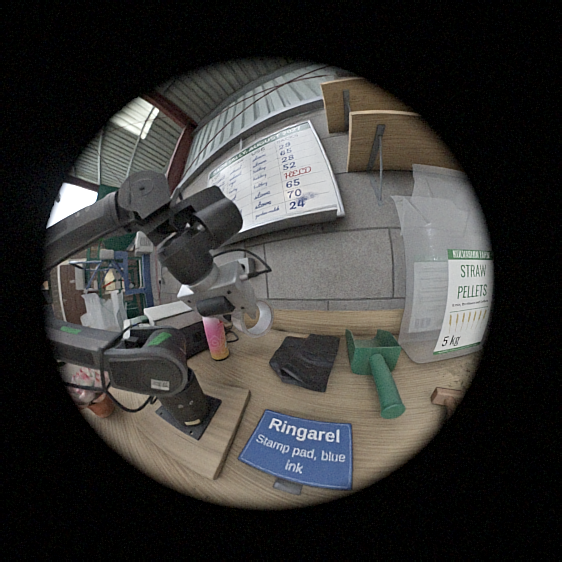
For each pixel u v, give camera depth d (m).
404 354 0.170
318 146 0.289
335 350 0.265
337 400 0.136
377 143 0.139
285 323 0.445
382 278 0.308
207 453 0.055
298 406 0.143
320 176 0.317
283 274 0.480
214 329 0.274
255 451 0.065
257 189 0.440
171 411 0.080
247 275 0.164
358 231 0.330
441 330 0.093
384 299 0.308
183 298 0.160
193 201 0.108
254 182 0.442
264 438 0.083
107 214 0.051
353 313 0.328
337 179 0.327
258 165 0.422
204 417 0.104
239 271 0.168
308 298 0.442
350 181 0.306
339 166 0.310
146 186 0.067
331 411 0.119
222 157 0.588
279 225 0.385
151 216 0.080
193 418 0.091
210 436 0.081
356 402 0.119
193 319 0.309
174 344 0.110
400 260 0.268
